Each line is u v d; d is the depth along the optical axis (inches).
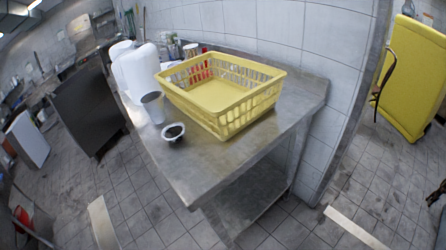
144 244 40.40
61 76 110.50
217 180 16.81
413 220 38.30
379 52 16.84
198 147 19.91
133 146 68.07
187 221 46.19
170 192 52.86
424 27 36.46
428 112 48.44
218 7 32.37
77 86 43.38
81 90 45.51
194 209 15.91
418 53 44.72
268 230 43.95
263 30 28.61
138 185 54.53
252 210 39.18
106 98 57.37
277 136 20.63
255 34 30.43
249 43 32.87
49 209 42.42
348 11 16.71
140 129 22.82
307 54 25.43
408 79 54.46
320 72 25.58
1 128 48.84
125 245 39.36
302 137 31.53
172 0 42.39
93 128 54.81
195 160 18.61
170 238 42.37
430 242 30.86
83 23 89.57
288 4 22.12
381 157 57.85
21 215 20.71
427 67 42.87
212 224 23.05
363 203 46.28
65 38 94.32
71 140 74.30
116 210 47.24
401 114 63.44
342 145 29.51
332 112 27.90
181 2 40.02
